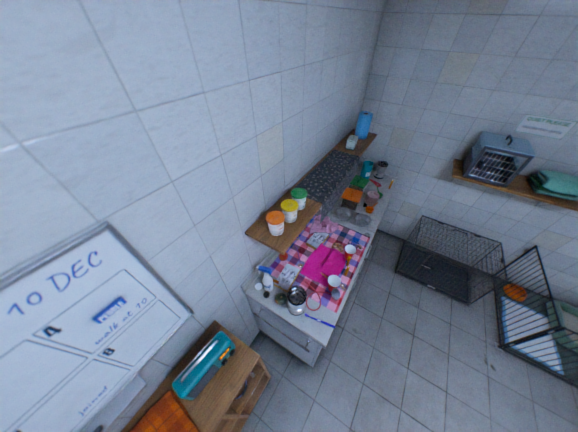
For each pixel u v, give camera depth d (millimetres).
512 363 1807
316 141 1409
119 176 493
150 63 461
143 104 479
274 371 1729
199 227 779
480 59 1468
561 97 1384
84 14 356
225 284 1098
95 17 368
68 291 482
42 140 370
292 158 1206
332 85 1293
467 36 1435
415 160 2105
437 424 1524
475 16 1366
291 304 1106
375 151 2263
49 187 400
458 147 1849
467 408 1591
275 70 809
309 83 1056
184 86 542
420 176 2175
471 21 1387
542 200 1504
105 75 407
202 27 525
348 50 1299
